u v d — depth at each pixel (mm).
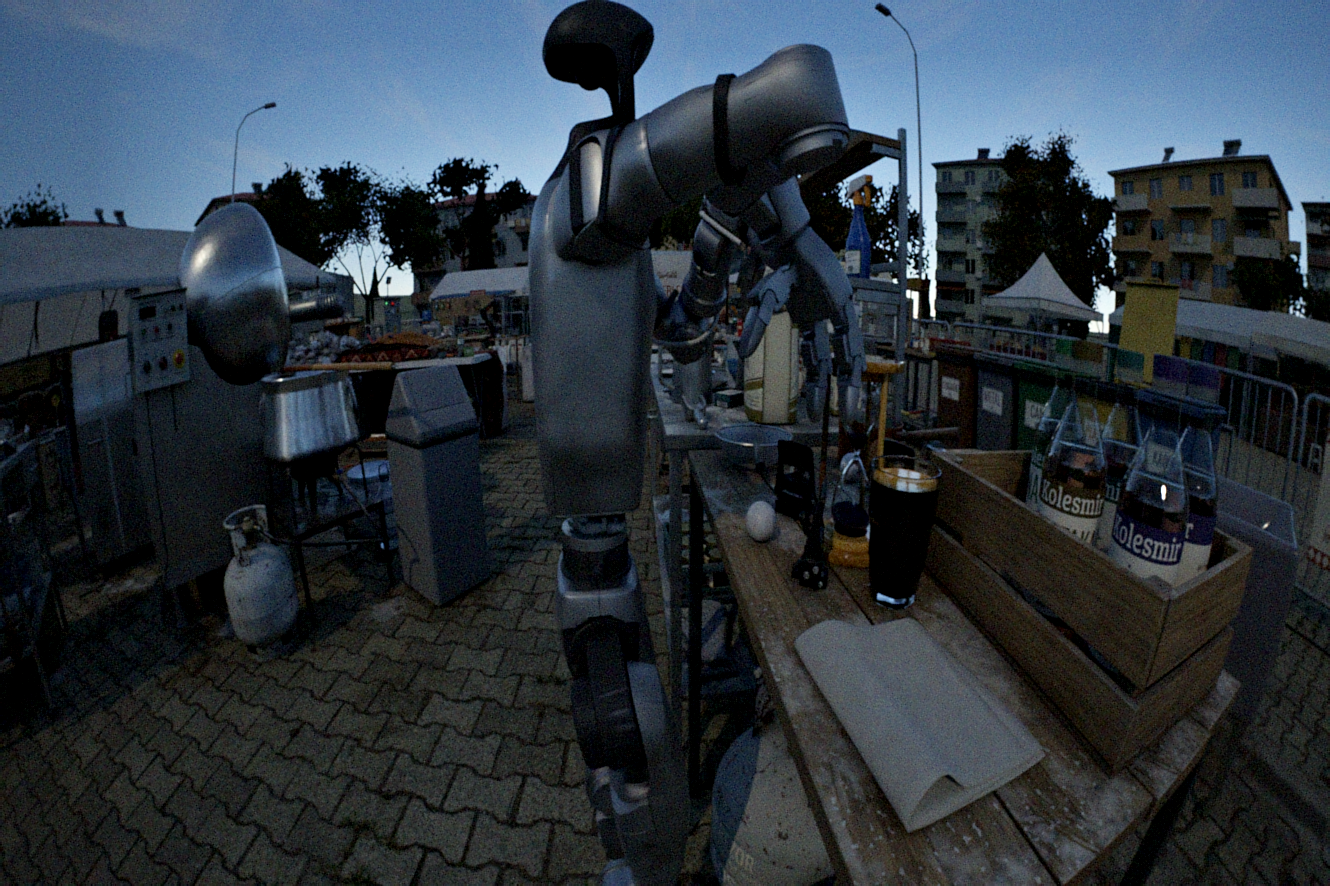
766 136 295
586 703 468
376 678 1413
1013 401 3086
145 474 1062
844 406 475
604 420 466
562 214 387
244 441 1615
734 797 812
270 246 1651
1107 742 223
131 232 3107
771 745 876
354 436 1883
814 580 509
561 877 913
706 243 616
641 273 452
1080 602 273
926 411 4232
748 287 617
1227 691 219
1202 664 215
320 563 2056
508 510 2996
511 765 1206
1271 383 1306
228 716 977
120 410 1345
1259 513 777
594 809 1113
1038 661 316
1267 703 749
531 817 1057
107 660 777
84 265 1794
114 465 1302
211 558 1424
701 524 1031
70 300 2255
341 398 1789
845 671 345
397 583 2031
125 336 4191
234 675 1152
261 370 1696
